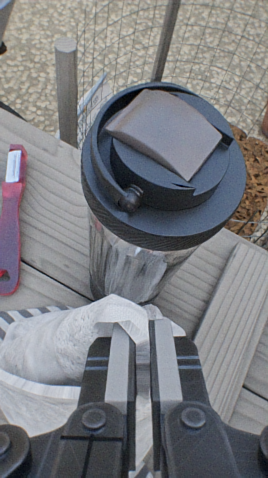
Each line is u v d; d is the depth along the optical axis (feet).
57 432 0.270
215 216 0.668
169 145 0.608
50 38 5.936
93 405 0.271
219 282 1.339
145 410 0.474
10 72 5.557
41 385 0.488
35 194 1.422
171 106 0.638
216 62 6.260
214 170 0.652
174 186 0.599
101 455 0.233
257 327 1.279
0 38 3.826
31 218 1.381
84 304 1.285
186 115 0.635
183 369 0.331
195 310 1.334
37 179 1.449
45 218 1.389
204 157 0.632
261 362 1.295
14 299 1.258
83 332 0.418
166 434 0.247
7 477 0.224
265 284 1.347
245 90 6.102
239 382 1.199
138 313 0.369
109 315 0.367
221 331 1.256
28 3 6.182
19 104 5.350
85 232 1.390
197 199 0.645
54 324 0.499
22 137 1.514
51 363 0.517
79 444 0.241
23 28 5.943
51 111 5.383
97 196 0.650
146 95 0.668
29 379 0.585
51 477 0.220
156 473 1.066
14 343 0.691
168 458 0.234
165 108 0.633
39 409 0.565
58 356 0.496
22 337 0.666
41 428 0.647
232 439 0.262
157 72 3.342
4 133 1.509
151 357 0.326
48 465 0.246
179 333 1.197
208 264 1.412
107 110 0.670
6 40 5.789
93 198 0.658
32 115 5.307
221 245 1.451
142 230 0.637
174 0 2.764
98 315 0.386
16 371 0.643
